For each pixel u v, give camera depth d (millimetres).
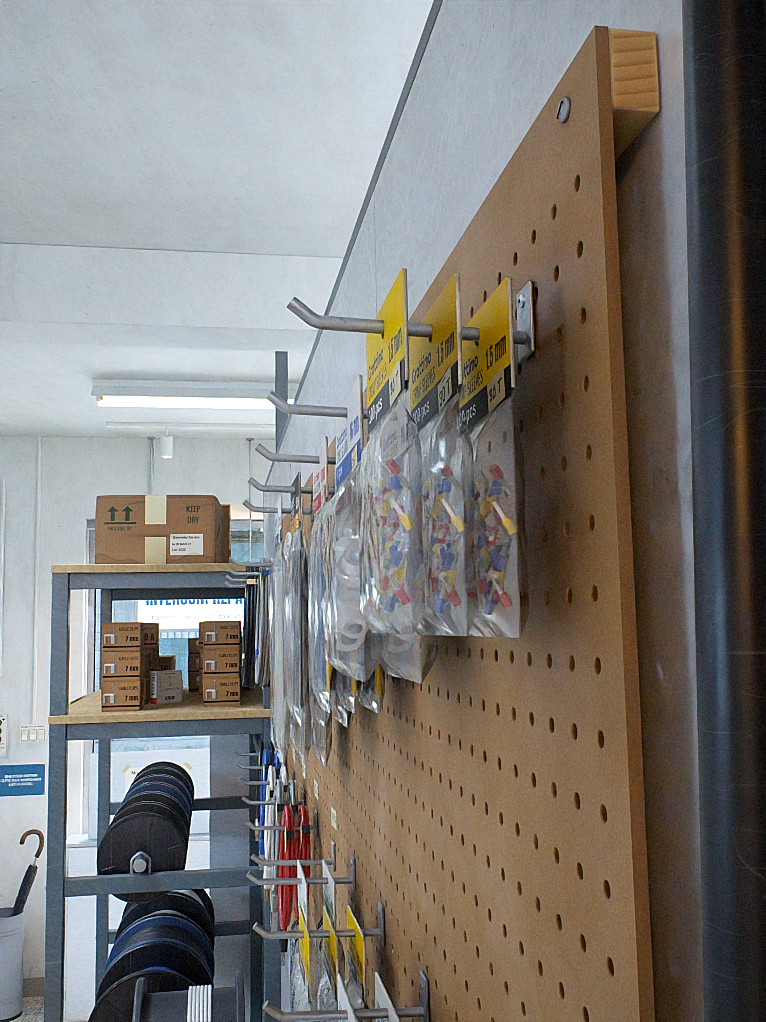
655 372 349
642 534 360
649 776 354
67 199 2398
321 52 1802
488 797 475
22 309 2642
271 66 1844
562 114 368
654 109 343
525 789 419
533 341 404
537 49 477
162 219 2525
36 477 5291
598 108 339
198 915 2703
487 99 565
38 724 5132
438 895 581
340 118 2038
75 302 2668
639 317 363
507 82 526
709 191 216
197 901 2738
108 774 2939
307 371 1663
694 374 217
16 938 4743
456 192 637
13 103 1957
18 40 1749
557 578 380
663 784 343
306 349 2953
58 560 5261
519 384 427
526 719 417
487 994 477
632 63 343
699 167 219
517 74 509
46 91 1916
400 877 700
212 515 2290
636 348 365
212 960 2494
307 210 2487
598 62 341
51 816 2048
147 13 1679
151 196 2390
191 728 2118
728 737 202
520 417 426
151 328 2718
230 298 2739
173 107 1983
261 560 1503
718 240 214
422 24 1723
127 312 2688
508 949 443
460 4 627
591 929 345
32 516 5265
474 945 501
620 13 380
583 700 353
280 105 1983
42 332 2737
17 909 4824
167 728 2110
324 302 2782
